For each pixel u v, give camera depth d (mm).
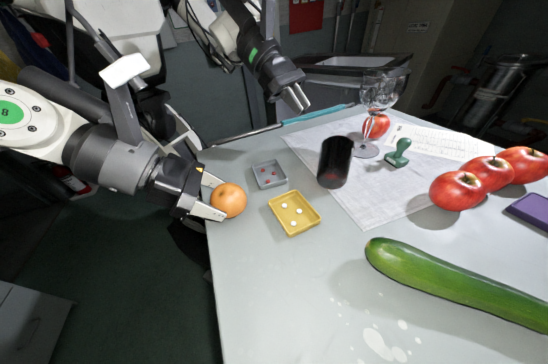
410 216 307
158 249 1317
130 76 178
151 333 948
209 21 574
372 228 297
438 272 200
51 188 1777
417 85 1642
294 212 337
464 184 270
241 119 2168
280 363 195
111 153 219
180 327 952
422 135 475
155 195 256
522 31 1424
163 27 1357
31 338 806
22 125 174
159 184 246
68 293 1156
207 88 1833
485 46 1623
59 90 214
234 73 1833
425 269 203
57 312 968
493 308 188
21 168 1589
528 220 273
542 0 1307
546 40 1342
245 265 278
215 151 545
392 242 225
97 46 165
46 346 877
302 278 255
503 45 1530
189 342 902
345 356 193
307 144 510
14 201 1700
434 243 269
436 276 200
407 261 208
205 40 610
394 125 531
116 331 973
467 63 1763
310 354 197
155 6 459
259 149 524
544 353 178
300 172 426
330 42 1967
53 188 1784
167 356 872
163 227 1463
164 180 253
